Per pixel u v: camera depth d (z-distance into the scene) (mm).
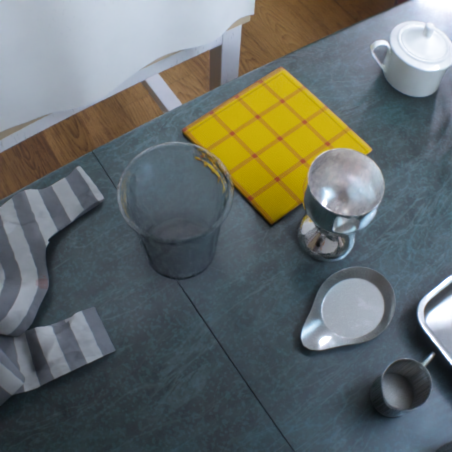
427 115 845
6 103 860
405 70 822
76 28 788
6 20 734
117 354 684
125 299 714
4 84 826
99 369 675
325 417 654
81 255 738
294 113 830
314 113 831
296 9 2052
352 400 663
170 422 650
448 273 734
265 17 2030
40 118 942
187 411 656
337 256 732
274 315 708
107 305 710
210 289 722
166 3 881
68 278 724
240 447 639
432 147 820
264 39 1981
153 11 878
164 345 690
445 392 666
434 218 769
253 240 751
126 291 719
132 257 738
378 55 895
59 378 669
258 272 732
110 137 1792
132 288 720
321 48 897
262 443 641
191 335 696
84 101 920
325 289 716
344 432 646
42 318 701
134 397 662
